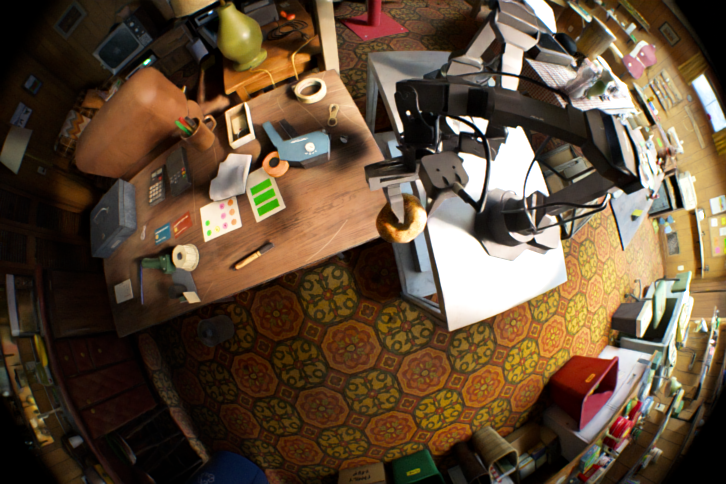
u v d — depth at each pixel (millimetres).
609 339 1139
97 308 859
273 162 549
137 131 484
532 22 201
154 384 1120
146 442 800
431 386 1163
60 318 469
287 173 576
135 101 382
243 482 798
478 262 546
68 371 367
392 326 1224
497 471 757
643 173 117
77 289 707
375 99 894
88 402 395
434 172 226
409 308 1239
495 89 201
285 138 593
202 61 823
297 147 551
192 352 1184
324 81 625
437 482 841
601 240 1286
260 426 1110
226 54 557
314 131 595
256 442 1083
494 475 728
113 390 674
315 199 565
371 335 1217
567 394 865
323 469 1053
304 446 1090
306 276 1267
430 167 229
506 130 326
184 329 1208
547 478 629
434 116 263
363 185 570
